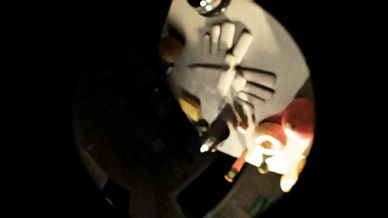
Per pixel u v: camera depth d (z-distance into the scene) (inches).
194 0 2.09
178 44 6.82
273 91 4.16
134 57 66.47
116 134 70.68
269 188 19.24
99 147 33.60
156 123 100.05
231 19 2.99
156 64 16.83
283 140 3.91
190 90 13.40
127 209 16.18
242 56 4.60
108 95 65.77
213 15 3.24
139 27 57.54
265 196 17.16
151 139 95.34
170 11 4.77
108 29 46.09
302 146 2.89
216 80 7.51
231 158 99.57
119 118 74.43
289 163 4.52
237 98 7.31
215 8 2.63
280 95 3.79
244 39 3.42
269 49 2.76
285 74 2.78
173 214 28.18
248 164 41.89
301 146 2.99
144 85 77.33
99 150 31.91
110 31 49.47
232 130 11.34
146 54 73.72
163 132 104.32
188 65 9.80
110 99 67.60
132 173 50.93
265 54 3.19
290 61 2.08
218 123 12.51
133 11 38.58
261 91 4.87
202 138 13.68
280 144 4.15
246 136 9.53
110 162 35.67
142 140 88.95
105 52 46.88
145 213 22.08
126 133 78.37
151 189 52.57
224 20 3.34
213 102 10.51
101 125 50.34
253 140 6.98
